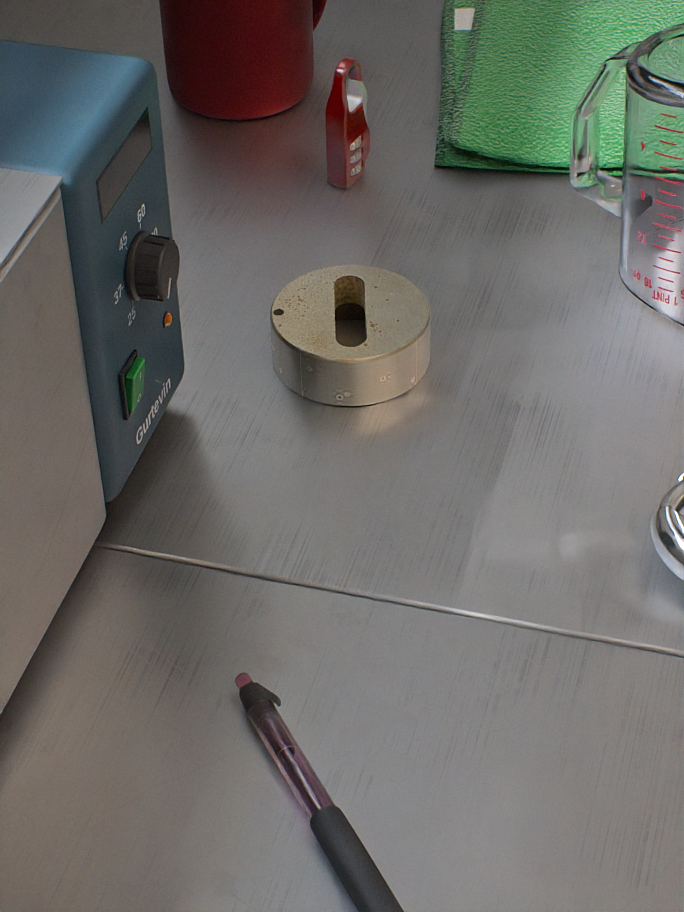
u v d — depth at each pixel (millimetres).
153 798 638
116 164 667
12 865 618
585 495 749
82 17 1058
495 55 988
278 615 702
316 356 779
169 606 706
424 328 793
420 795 637
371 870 599
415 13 1054
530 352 819
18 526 635
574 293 851
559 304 845
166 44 962
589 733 656
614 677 675
